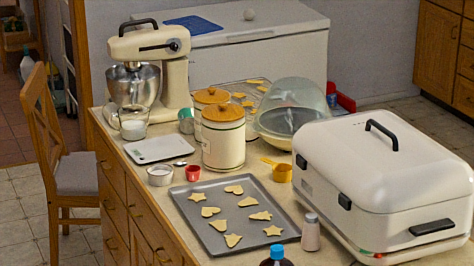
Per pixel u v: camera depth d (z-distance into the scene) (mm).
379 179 2294
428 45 5558
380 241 2312
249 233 2575
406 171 2327
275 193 2798
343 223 2406
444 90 5492
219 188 2829
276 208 2701
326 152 2477
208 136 2889
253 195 2785
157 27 3242
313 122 2630
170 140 3124
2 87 6075
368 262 2355
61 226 4372
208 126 2873
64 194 3819
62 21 5651
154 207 2741
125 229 3207
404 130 2557
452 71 5368
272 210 2697
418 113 5625
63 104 5634
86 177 3865
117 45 3171
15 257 4122
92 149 5069
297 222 2633
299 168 2612
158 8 4894
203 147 2933
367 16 5485
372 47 5597
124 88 3205
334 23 5407
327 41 4711
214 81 4526
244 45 4512
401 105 5746
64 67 5449
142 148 3065
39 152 3733
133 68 3240
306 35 4640
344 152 2441
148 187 2840
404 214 2298
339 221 2427
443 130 5385
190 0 4953
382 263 2347
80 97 4955
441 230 2325
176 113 3311
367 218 2296
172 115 3301
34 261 4089
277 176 2851
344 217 2394
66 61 5771
